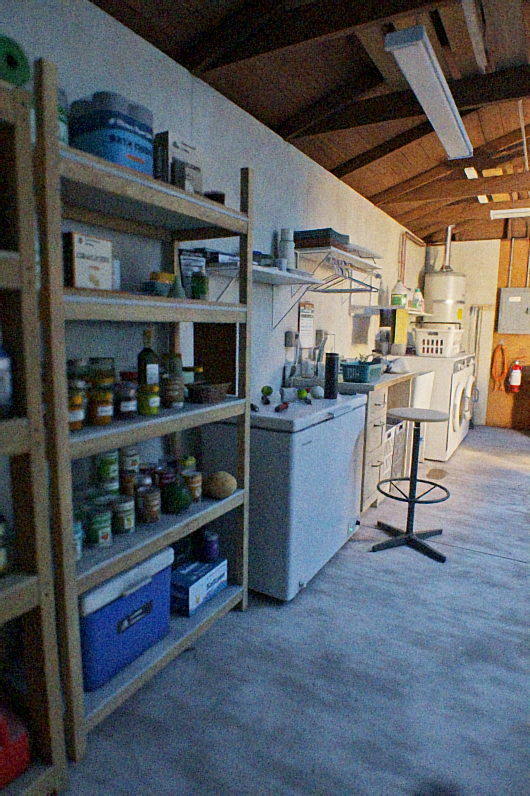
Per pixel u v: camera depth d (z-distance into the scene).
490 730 1.450
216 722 1.473
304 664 1.742
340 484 2.517
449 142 2.344
